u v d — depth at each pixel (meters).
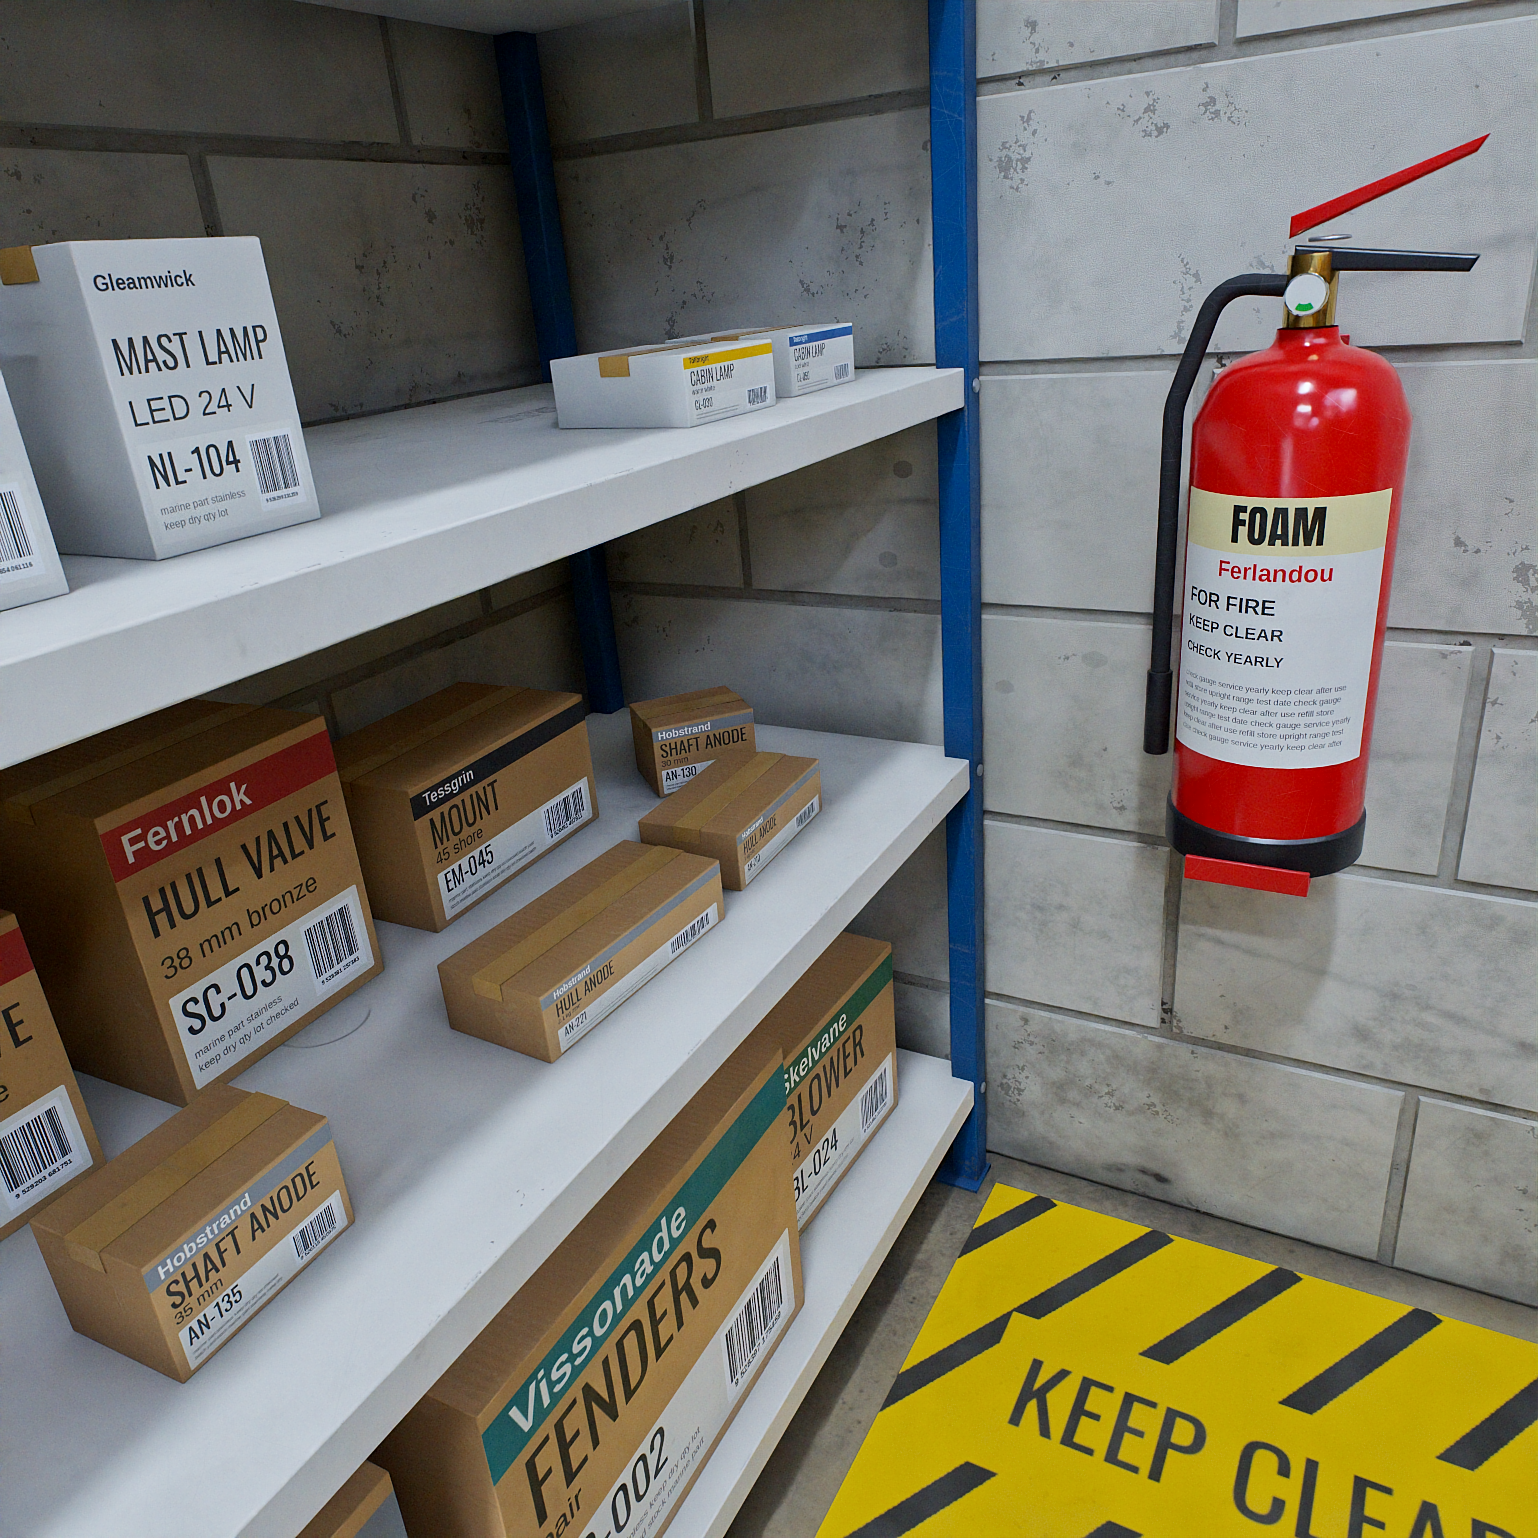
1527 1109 1.068
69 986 0.746
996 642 1.146
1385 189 0.775
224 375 0.502
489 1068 0.754
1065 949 1.238
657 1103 0.724
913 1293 1.216
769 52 1.040
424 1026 0.803
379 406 1.088
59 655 0.374
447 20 1.029
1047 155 0.965
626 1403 0.788
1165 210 0.939
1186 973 1.181
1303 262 0.809
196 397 0.492
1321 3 0.843
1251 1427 1.050
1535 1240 1.110
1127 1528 0.977
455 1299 0.583
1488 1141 1.097
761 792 0.994
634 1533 0.819
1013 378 1.045
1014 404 1.052
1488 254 0.851
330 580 0.462
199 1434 0.524
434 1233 0.625
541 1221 0.636
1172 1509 0.988
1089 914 1.209
